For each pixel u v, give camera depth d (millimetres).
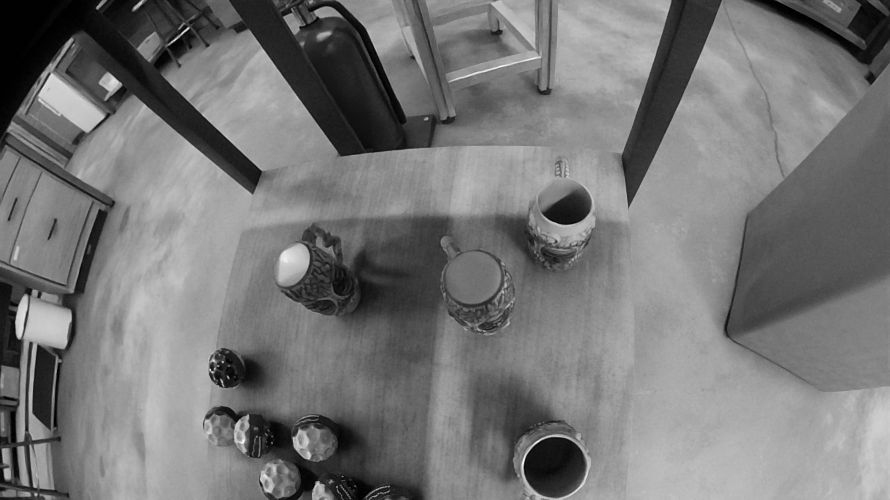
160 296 843
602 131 773
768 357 601
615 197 512
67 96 915
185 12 1189
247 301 549
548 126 790
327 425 445
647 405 641
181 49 1364
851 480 521
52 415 817
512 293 413
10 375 932
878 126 214
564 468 411
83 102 1082
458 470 458
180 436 738
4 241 413
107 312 887
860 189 271
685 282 679
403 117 701
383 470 468
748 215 671
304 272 383
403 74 890
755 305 539
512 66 691
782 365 593
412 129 805
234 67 1084
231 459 494
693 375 641
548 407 462
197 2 1154
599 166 526
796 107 743
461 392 479
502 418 466
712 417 618
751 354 631
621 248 494
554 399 464
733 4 887
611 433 446
